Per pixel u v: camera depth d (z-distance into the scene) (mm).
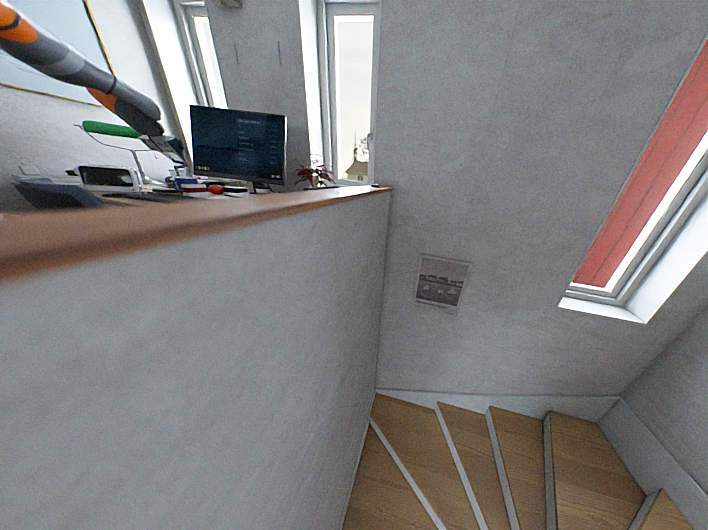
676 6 706
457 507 1329
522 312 1309
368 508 1373
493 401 1670
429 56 899
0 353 114
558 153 940
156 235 162
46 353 128
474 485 1336
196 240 203
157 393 191
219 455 274
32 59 510
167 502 216
